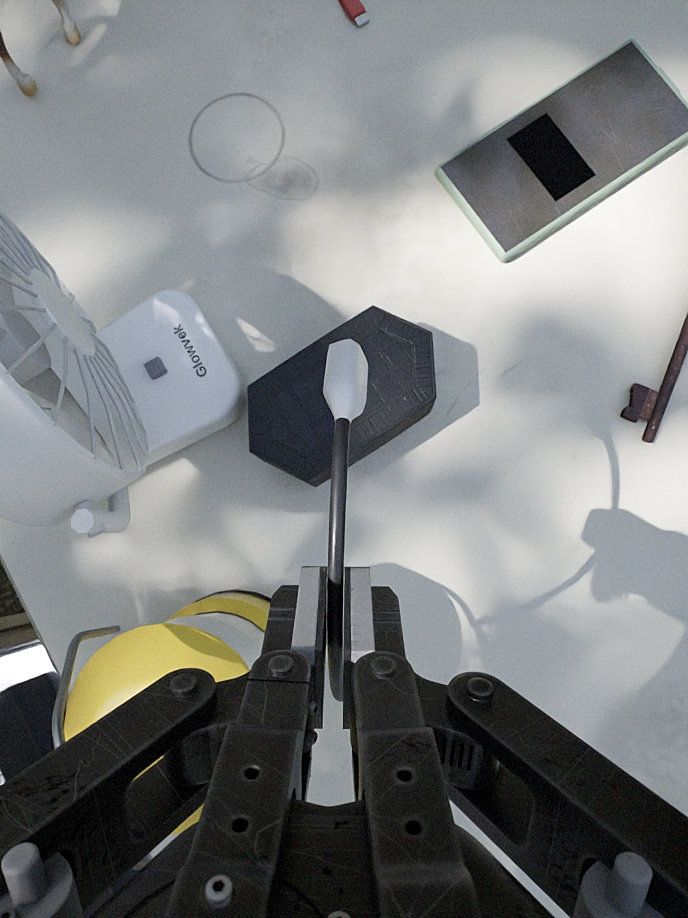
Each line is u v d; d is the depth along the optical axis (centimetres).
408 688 12.2
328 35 41.1
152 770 12.7
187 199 40.6
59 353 33.9
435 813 9.1
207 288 39.9
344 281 39.4
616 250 38.6
